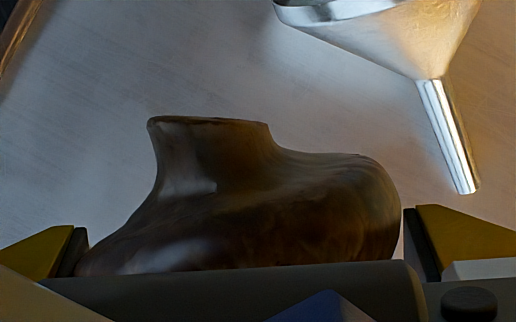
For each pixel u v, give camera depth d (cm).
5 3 46.9
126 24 47.0
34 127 46.9
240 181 14.6
